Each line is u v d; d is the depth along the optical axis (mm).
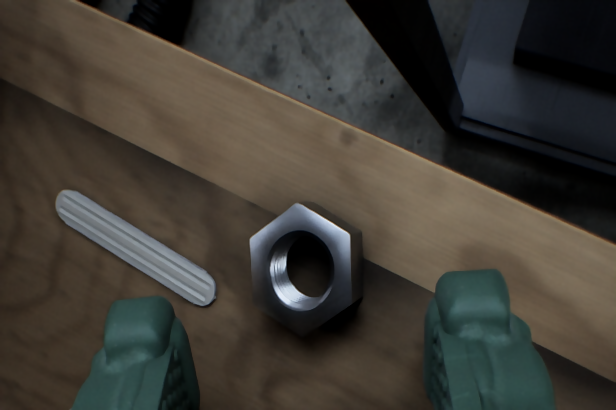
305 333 182
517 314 179
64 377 232
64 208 216
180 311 212
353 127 183
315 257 194
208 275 204
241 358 208
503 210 175
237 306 205
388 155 181
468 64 895
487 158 1049
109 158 209
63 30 205
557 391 179
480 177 1058
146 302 145
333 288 177
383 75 1074
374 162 183
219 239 203
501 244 177
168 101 199
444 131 1062
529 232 174
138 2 1100
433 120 1064
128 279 216
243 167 195
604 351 174
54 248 222
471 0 1012
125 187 209
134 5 1112
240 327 206
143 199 208
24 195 222
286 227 178
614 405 175
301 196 192
